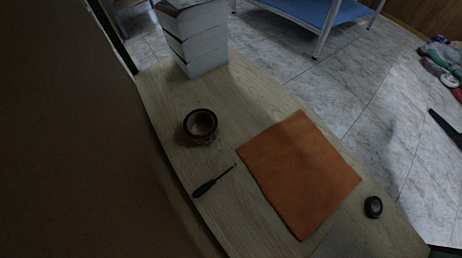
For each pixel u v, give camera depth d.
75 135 0.126
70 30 0.201
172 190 0.351
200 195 0.371
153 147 0.432
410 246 0.230
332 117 0.698
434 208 0.381
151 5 1.674
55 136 0.096
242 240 0.322
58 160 0.088
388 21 1.473
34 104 0.083
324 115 0.707
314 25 0.770
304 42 1.045
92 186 0.114
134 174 0.217
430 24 1.070
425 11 1.045
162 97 0.567
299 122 0.469
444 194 0.396
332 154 0.407
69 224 0.068
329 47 1.014
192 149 0.454
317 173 0.387
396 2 1.306
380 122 0.657
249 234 0.328
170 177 0.410
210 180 0.405
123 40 1.284
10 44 0.067
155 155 0.402
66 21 0.193
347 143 0.621
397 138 0.597
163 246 0.156
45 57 0.114
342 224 0.308
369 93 0.765
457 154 0.474
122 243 0.102
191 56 0.509
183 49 0.467
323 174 0.384
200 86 0.580
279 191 0.374
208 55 0.557
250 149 0.436
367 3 1.686
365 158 0.573
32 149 0.068
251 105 0.520
